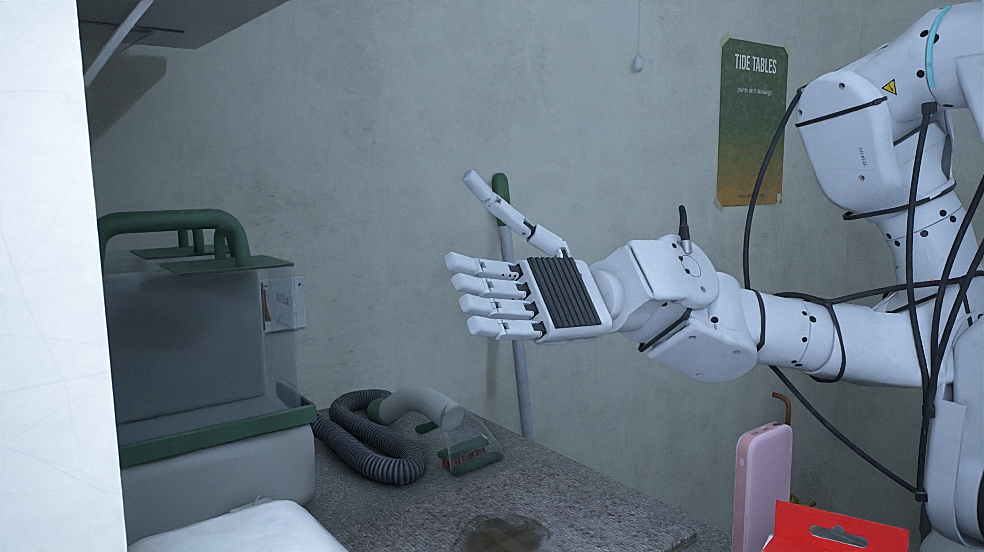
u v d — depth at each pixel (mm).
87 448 92
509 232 1345
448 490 890
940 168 794
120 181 975
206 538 121
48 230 87
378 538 756
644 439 1727
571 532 765
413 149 1248
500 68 1342
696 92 1699
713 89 1737
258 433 775
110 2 693
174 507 729
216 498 755
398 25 1203
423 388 1027
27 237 86
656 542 744
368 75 1180
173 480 726
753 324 736
